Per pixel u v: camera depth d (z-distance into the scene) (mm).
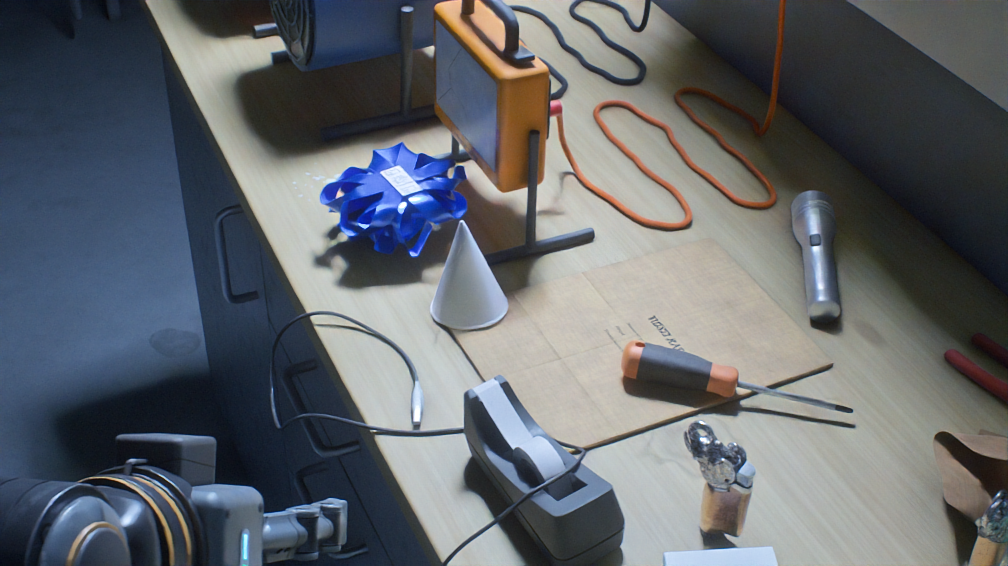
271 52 1554
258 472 1952
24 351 2472
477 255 1148
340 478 1349
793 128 1468
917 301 1215
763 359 1136
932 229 1311
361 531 1318
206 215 1783
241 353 1794
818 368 1129
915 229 1312
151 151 3069
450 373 1119
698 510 997
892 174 1351
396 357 1134
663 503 1003
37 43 3523
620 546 967
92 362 2453
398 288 1213
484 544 965
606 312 1184
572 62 1580
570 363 1126
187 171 1858
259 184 1348
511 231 1290
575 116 1475
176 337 2521
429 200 1213
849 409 1073
